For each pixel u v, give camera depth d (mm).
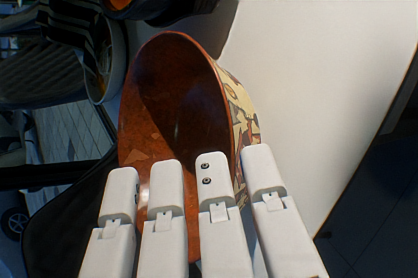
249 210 335
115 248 104
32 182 1635
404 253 837
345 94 250
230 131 232
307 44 275
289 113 293
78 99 1128
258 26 316
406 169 842
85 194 815
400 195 856
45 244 680
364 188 950
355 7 237
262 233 103
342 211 1011
